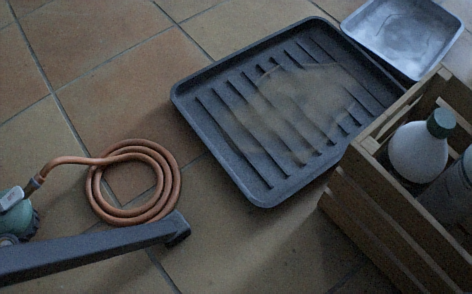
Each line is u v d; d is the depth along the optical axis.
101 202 0.631
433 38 0.872
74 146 0.700
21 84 0.779
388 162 0.489
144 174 0.674
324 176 0.679
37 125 0.724
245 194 0.626
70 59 0.816
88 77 0.788
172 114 0.740
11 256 0.262
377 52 0.791
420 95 0.563
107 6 0.909
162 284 0.576
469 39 0.885
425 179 0.458
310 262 0.598
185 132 0.720
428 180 0.462
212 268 0.592
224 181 0.671
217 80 0.779
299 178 0.670
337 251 0.607
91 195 0.638
